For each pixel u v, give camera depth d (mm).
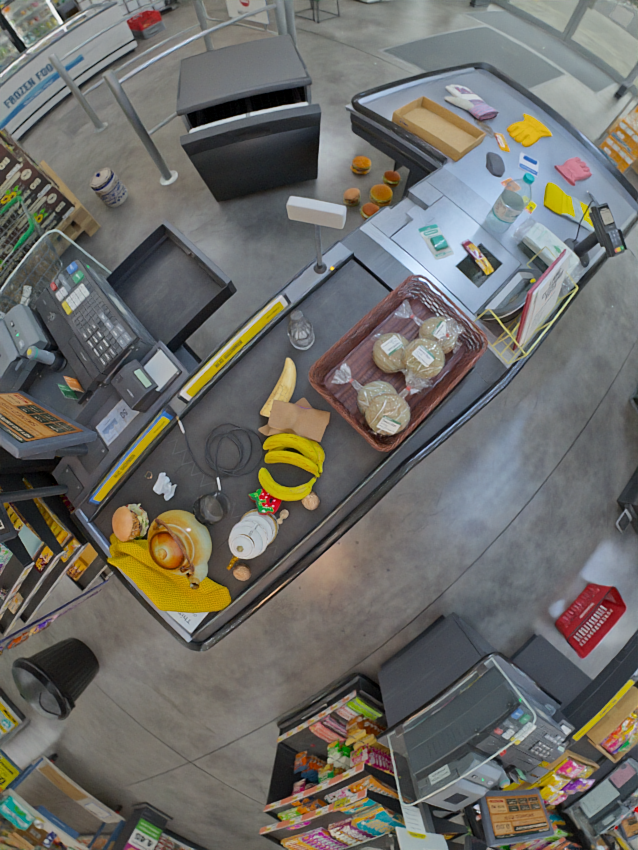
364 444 985
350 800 815
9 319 817
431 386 987
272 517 942
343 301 1013
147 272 1196
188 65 1132
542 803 623
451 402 991
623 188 1081
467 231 1030
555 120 1106
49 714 1132
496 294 1006
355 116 1123
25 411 723
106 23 1525
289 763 1392
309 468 922
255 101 1609
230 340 985
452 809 661
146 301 1187
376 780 946
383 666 1719
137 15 1898
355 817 786
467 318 913
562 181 1062
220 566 963
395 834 629
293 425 928
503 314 920
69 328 894
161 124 1523
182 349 1191
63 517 1005
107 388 963
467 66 1090
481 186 1055
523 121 1066
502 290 1000
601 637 1526
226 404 995
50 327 895
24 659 1230
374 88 1060
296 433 946
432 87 1101
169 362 994
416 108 1083
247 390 997
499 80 1129
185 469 983
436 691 1216
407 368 907
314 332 1007
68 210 1627
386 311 982
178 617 873
